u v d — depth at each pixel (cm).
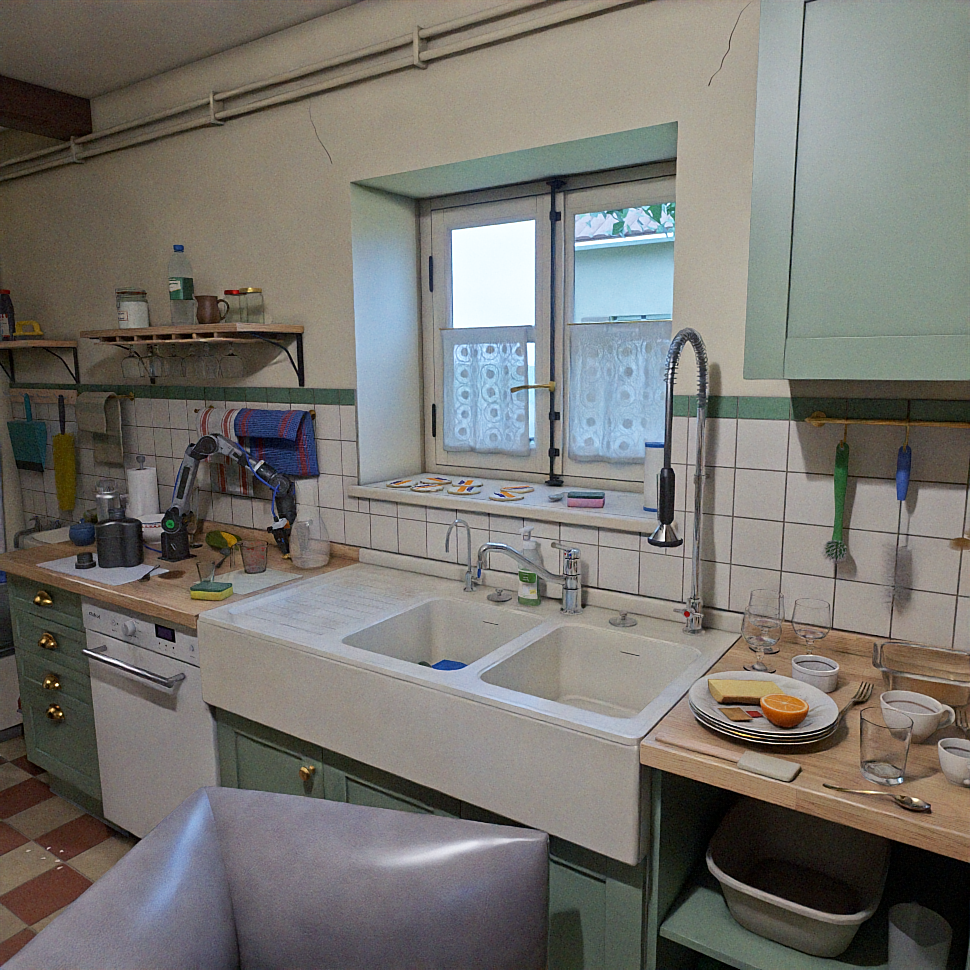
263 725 191.5
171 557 247.5
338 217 230.6
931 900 145.1
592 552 197.3
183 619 197.5
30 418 342.4
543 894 131.3
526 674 172.0
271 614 199.0
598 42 178.3
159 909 120.2
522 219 232.9
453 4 198.3
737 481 173.8
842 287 127.9
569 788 137.2
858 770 118.4
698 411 169.9
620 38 175.3
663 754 125.7
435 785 155.7
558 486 235.8
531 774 141.5
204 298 249.8
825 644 167.2
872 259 124.9
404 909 127.5
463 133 202.1
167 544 247.6
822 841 153.9
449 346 254.6
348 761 175.5
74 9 217.6
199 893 127.4
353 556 245.0
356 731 166.6
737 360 170.9
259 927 130.4
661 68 171.1
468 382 250.5
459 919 127.7
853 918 124.1
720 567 178.9
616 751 130.7
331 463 245.9
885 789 113.1
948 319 120.2
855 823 110.1
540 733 139.1
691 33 166.5
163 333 244.2
